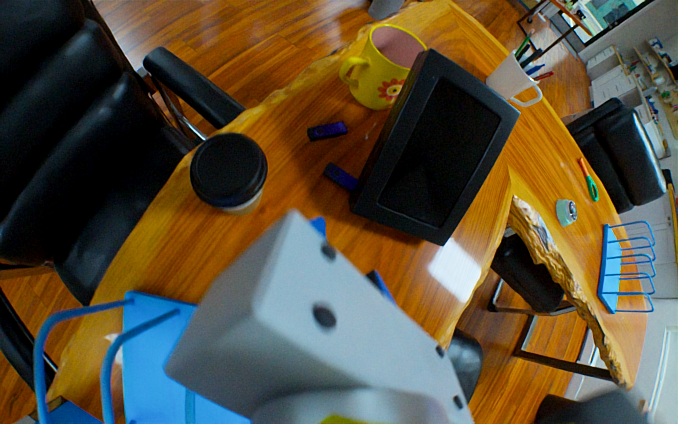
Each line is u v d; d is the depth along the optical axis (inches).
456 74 8.41
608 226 21.29
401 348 2.73
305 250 2.49
